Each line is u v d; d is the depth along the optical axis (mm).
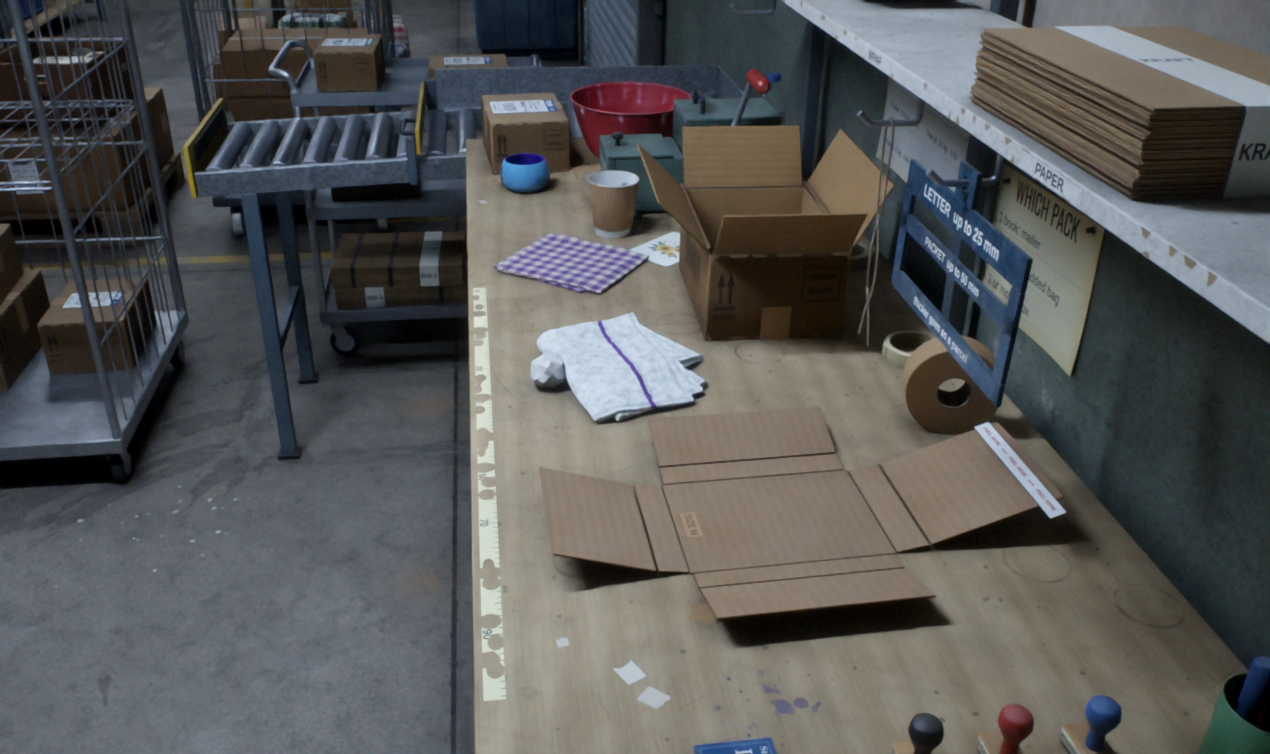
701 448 1471
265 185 2746
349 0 6527
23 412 2975
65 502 2899
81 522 2824
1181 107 820
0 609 2528
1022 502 1321
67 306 3187
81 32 8012
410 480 3021
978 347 1506
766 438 1492
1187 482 1264
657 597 1226
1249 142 840
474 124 3063
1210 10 1181
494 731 1050
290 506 2903
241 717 2255
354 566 2690
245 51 4316
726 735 1051
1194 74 914
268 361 2963
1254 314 690
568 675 1117
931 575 1270
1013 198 1637
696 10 3895
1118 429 1398
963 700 1098
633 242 2163
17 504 2887
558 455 1478
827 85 2485
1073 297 1483
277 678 2353
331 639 2462
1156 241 787
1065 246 1497
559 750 1031
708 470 1443
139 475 3016
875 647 1163
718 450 1471
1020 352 1646
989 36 1062
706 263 1745
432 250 3712
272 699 2300
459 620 2526
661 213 2311
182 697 2300
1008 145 1000
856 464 1474
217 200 4410
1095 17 1400
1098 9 1393
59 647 2423
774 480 1431
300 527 2824
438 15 8854
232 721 2245
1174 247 767
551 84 3189
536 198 2376
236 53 4312
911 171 1257
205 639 2454
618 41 5652
